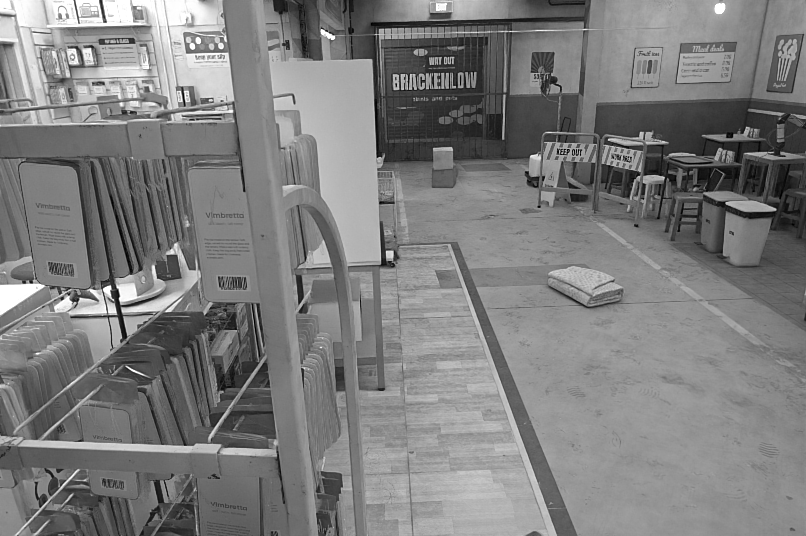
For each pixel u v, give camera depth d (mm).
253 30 456
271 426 731
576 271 4755
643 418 3040
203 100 5106
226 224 679
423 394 3318
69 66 5050
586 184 8587
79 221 730
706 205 5534
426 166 10437
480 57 12851
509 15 10096
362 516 1024
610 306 4405
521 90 10546
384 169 10266
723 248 5308
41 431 975
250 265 694
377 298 3159
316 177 908
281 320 544
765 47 7929
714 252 5505
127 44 4984
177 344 958
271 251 520
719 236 5437
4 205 870
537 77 10475
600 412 3102
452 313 4365
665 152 8520
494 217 6963
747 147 8389
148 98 921
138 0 4883
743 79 8195
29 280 3576
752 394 3224
